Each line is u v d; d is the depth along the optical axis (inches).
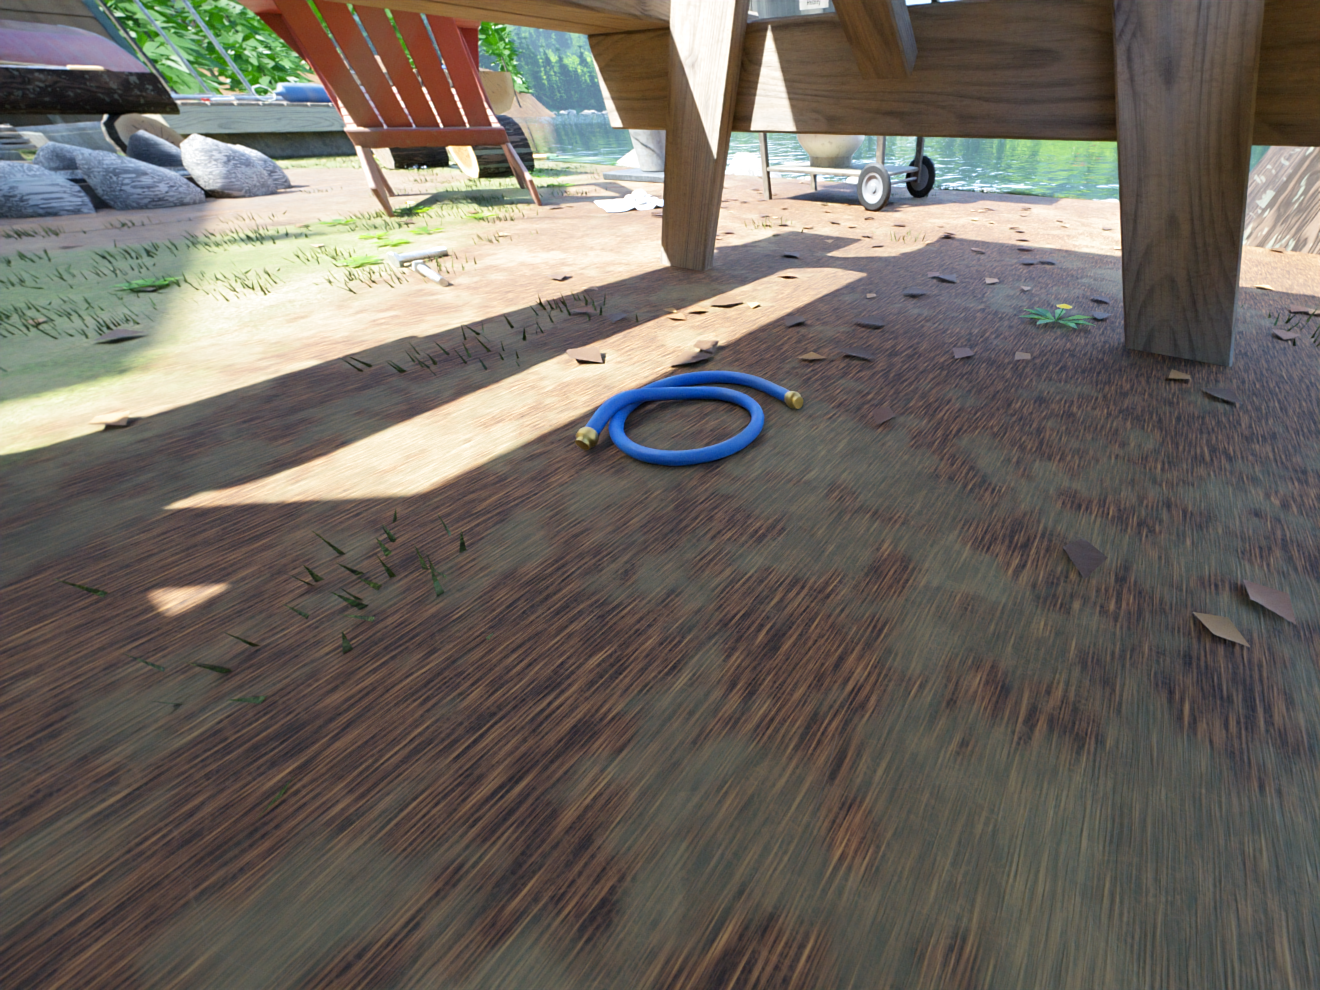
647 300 35.33
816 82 29.12
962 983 7.65
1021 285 38.78
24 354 27.12
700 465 18.84
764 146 71.05
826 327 31.02
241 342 28.64
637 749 10.44
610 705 11.21
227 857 8.90
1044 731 10.78
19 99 87.64
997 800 9.69
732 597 13.72
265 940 8.02
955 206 71.63
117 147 101.21
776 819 9.41
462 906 8.37
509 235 53.65
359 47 57.42
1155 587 14.07
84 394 23.34
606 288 37.69
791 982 7.65
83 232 54.08
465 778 9.97
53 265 42.60
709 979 7.67
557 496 17.29
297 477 18.13
